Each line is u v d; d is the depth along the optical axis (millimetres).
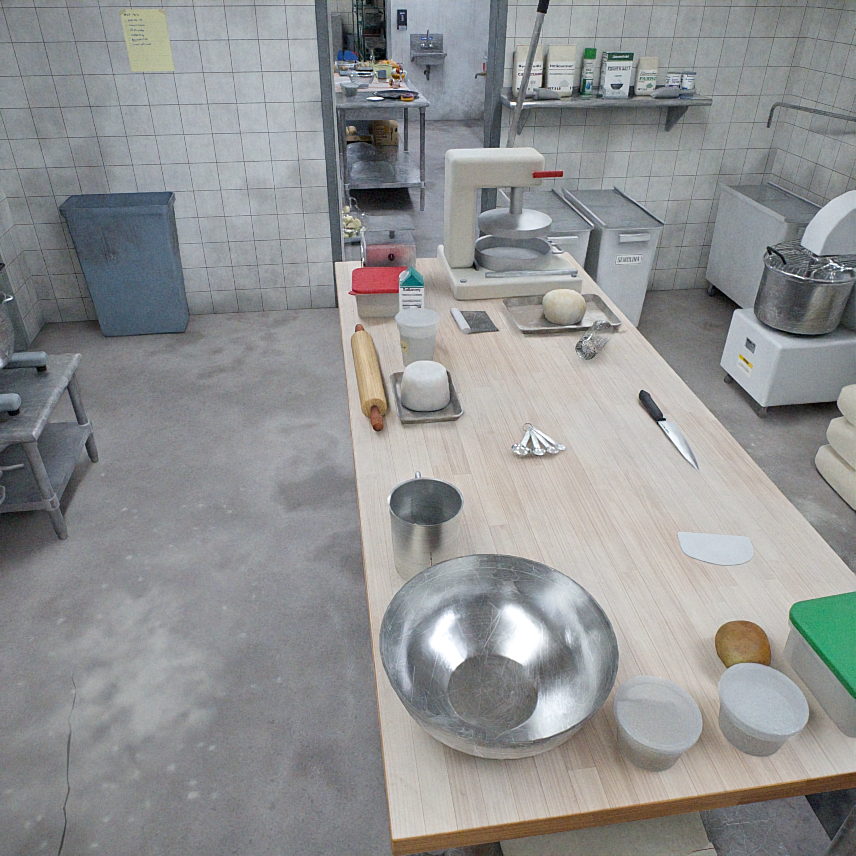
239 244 4195
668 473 1584
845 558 2632
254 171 3982
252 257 4248
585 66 3838
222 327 4245
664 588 1294
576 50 3873
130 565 2581
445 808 956
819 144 3968
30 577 2527
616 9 3789
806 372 3292
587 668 1088
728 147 4288
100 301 3989
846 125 3751
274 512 2833
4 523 2767
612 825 1461
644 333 4211
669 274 4704
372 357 1912
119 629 2334
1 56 3512
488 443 1678
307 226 4194
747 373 3465
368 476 1569
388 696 1101
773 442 3266
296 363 3874
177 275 3997
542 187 4264
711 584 1303
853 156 3719
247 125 3847
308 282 4383
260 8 3559
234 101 3774
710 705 1090
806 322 3185
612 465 1608
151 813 1831
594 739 1042
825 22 3843
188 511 2835
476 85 9596
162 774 1919
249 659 2239
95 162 3840
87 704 2098
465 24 9173
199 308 4375
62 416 3415
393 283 2235
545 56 3868
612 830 1457
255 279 4325
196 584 2505
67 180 3869
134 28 3527
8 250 3854
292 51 3684
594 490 1532
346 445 3226
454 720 1058
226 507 2857
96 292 3956
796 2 3893
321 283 4399
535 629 1174
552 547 1383
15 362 2687
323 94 3808
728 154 4312
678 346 4073
